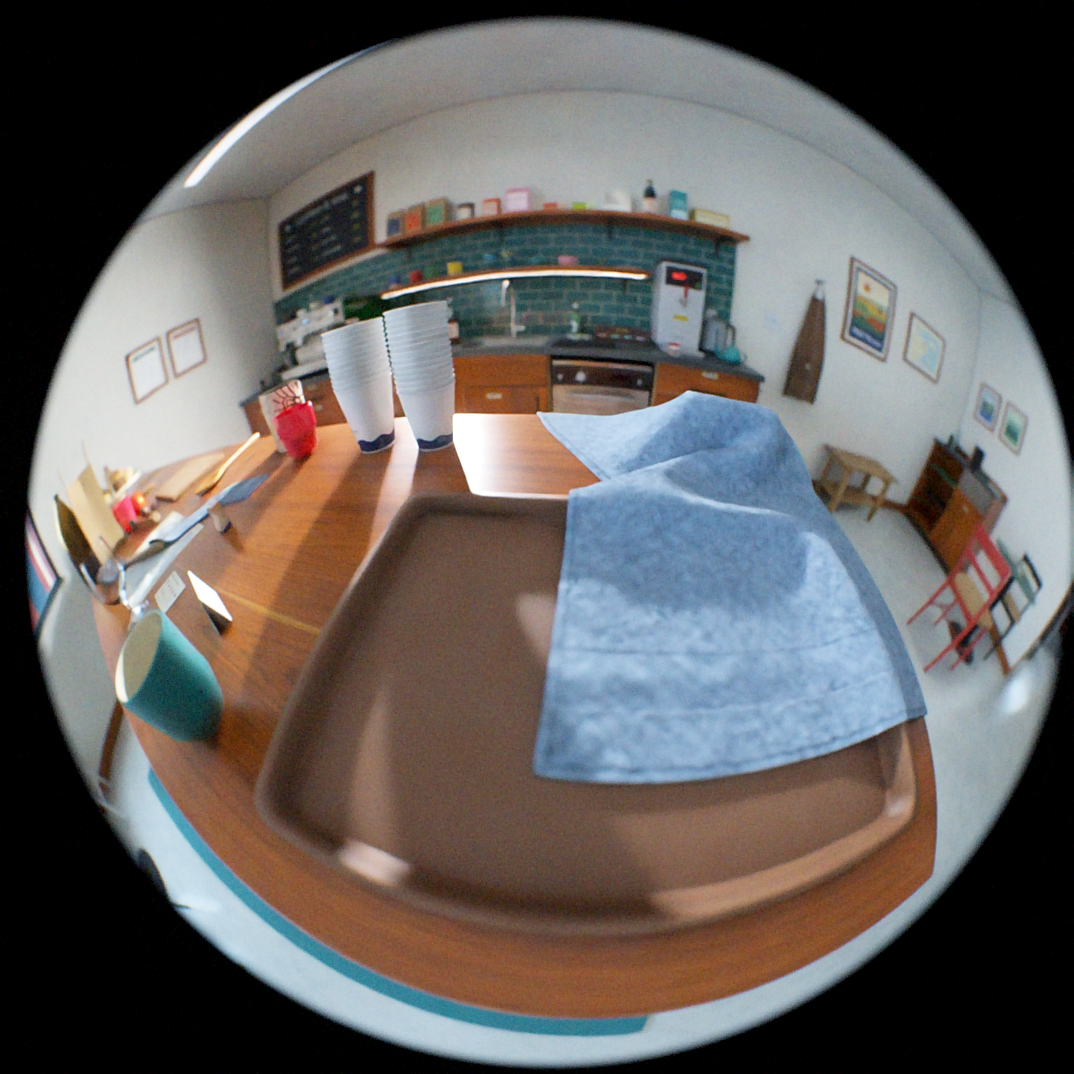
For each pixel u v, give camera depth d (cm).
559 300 160.4
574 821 12.1
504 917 6.9
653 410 41.2
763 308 136.9
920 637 98.3
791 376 157.2
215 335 110.5
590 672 18.2
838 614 18.6
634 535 27.0
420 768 13.9
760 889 6.5
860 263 82.8
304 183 77.6
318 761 13.0
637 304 155.1
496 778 13.9
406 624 21.3
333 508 33.0
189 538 29.4
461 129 72.3
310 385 152.5
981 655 65.8
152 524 33.9
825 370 149.1
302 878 6.9
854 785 9.9
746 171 71.8
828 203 62.4
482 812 12.4
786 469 35.2
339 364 32.5
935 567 137.5
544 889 9.2
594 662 18.8
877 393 142.1
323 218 108.1
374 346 34.0
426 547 27.3
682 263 111.6
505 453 41.2
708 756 13.9
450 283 152.6
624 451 37.3
